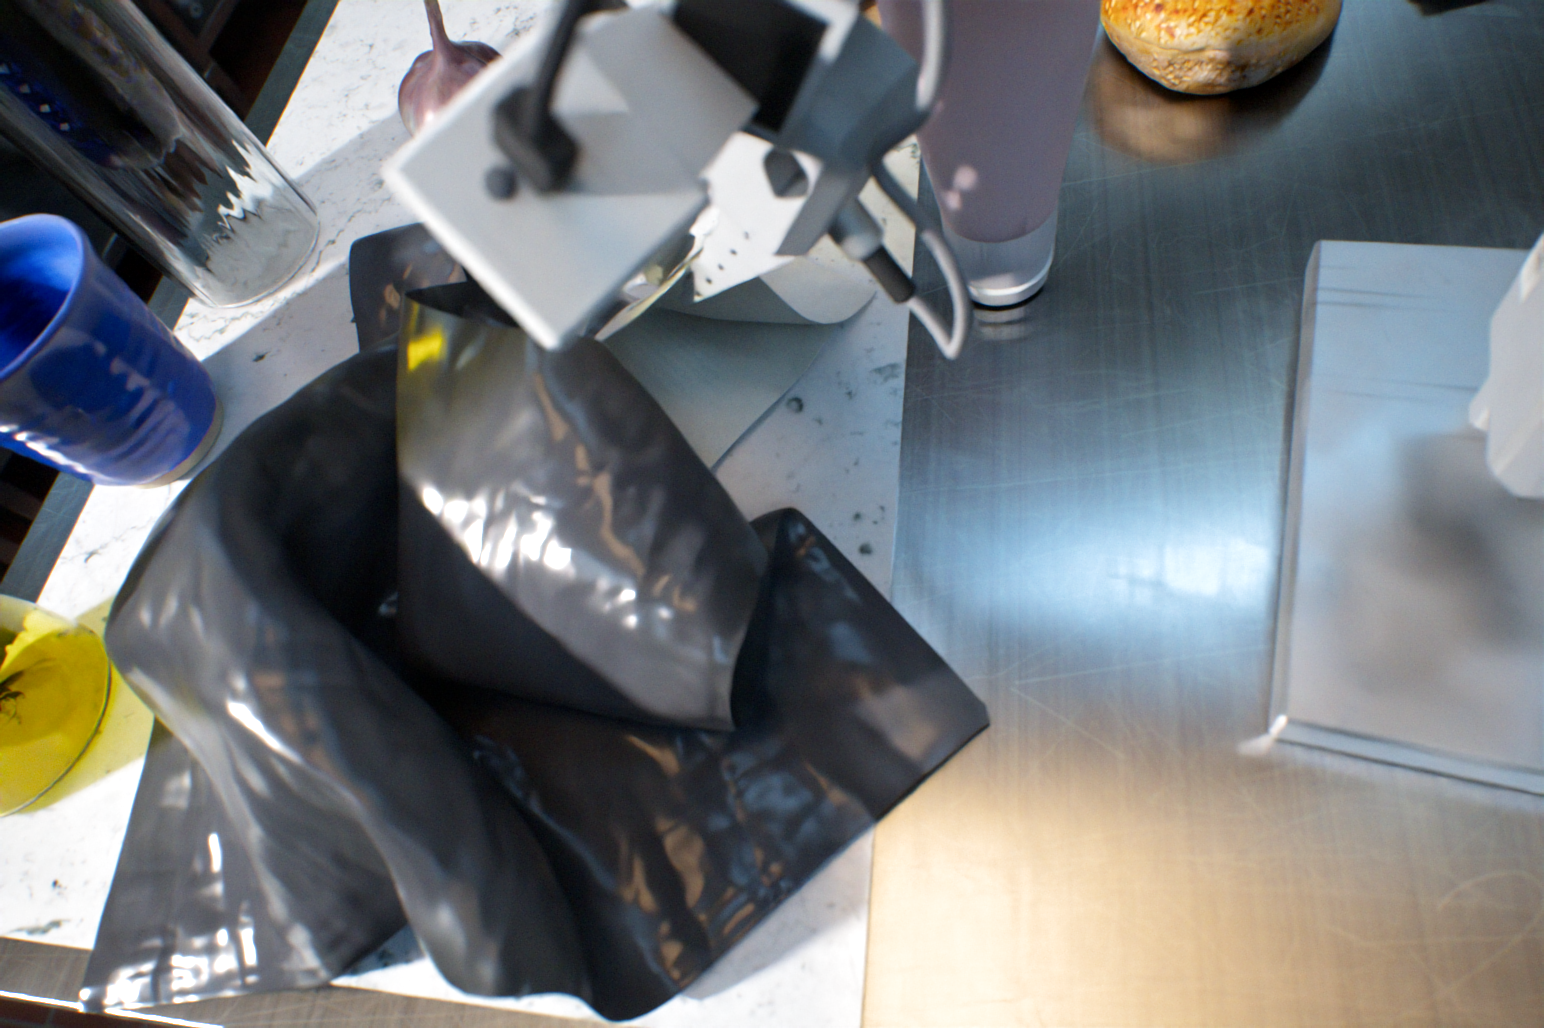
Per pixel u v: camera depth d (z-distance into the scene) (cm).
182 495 31.1
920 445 31.1
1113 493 28.7
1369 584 24.2
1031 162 27.1
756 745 26.5
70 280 36.0
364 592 30.2
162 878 29.6
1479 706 22.4
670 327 32.6
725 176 21.0
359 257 38.4
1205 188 33.3
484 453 25.6
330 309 41.0
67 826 31.7
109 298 33.1
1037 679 26.7
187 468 38.1
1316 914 22.5
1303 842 23.3
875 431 31.5
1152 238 32.8
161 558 24.1
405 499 26.6
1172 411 29.6
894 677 26.8
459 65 40.3
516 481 25.0
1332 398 26.8
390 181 13.9
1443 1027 21.0
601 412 25.2
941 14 14.9
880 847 25.5
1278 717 23.5
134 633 24.3
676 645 23.6
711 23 16.0
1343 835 23.2
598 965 24.3
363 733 22.1
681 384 31.7
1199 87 34.8
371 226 43.0
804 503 30.9
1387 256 28.5
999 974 23.5
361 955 25.3
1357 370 27.1
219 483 24.7
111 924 29.3
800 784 25.8
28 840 31.8
